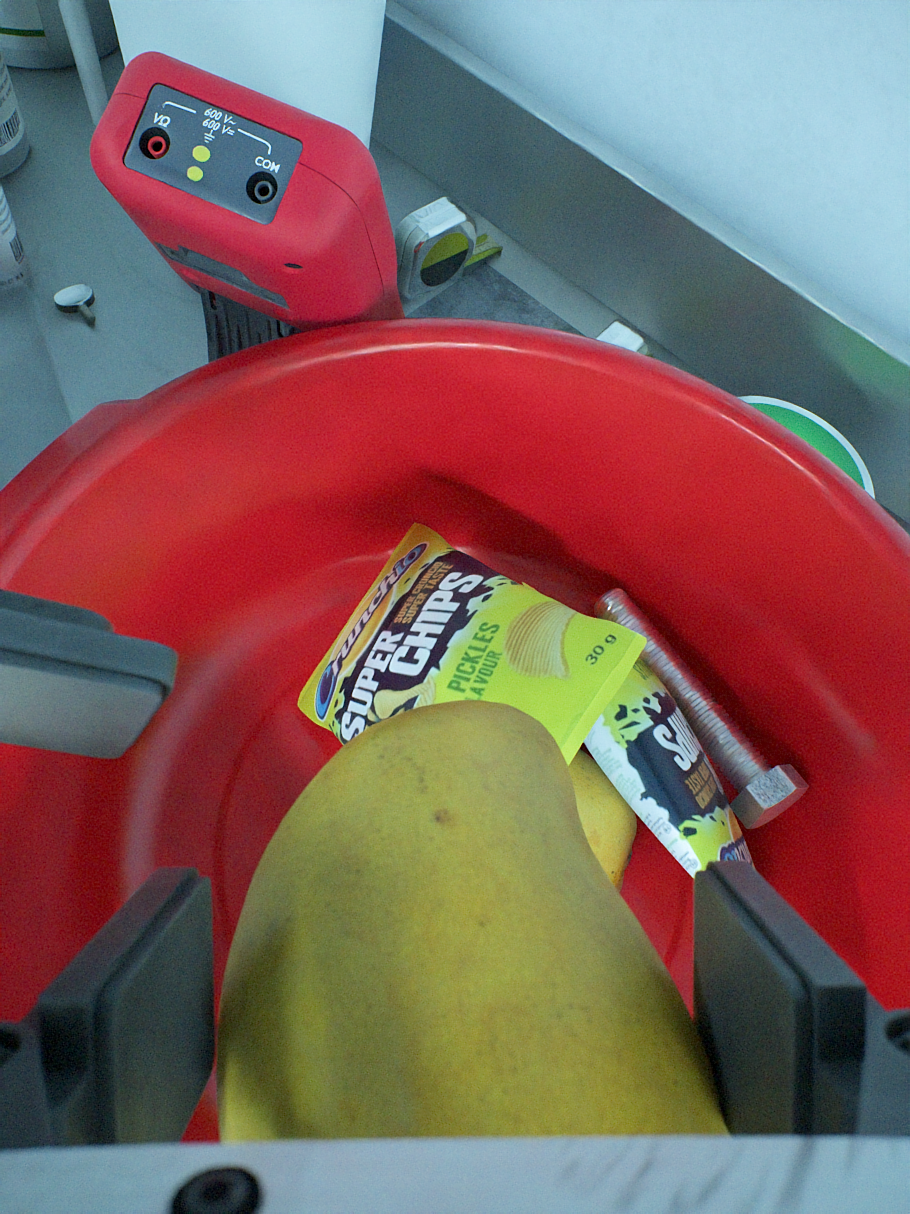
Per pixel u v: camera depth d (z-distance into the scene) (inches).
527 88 22.10
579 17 20.01
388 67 23.29
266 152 12.00
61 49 24.35
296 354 13.85
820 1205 2.07
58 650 4.47
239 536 15.82
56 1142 3.28
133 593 14.19
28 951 11.17
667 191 20.42
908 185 17.57
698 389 14.78
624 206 21.06
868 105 17.15
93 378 19.87
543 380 15.24
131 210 12.65
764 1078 3.92
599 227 21.94
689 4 18.22
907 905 13.20
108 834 14.62
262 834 15.35
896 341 19.07
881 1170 2.22
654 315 22.51
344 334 14.15
